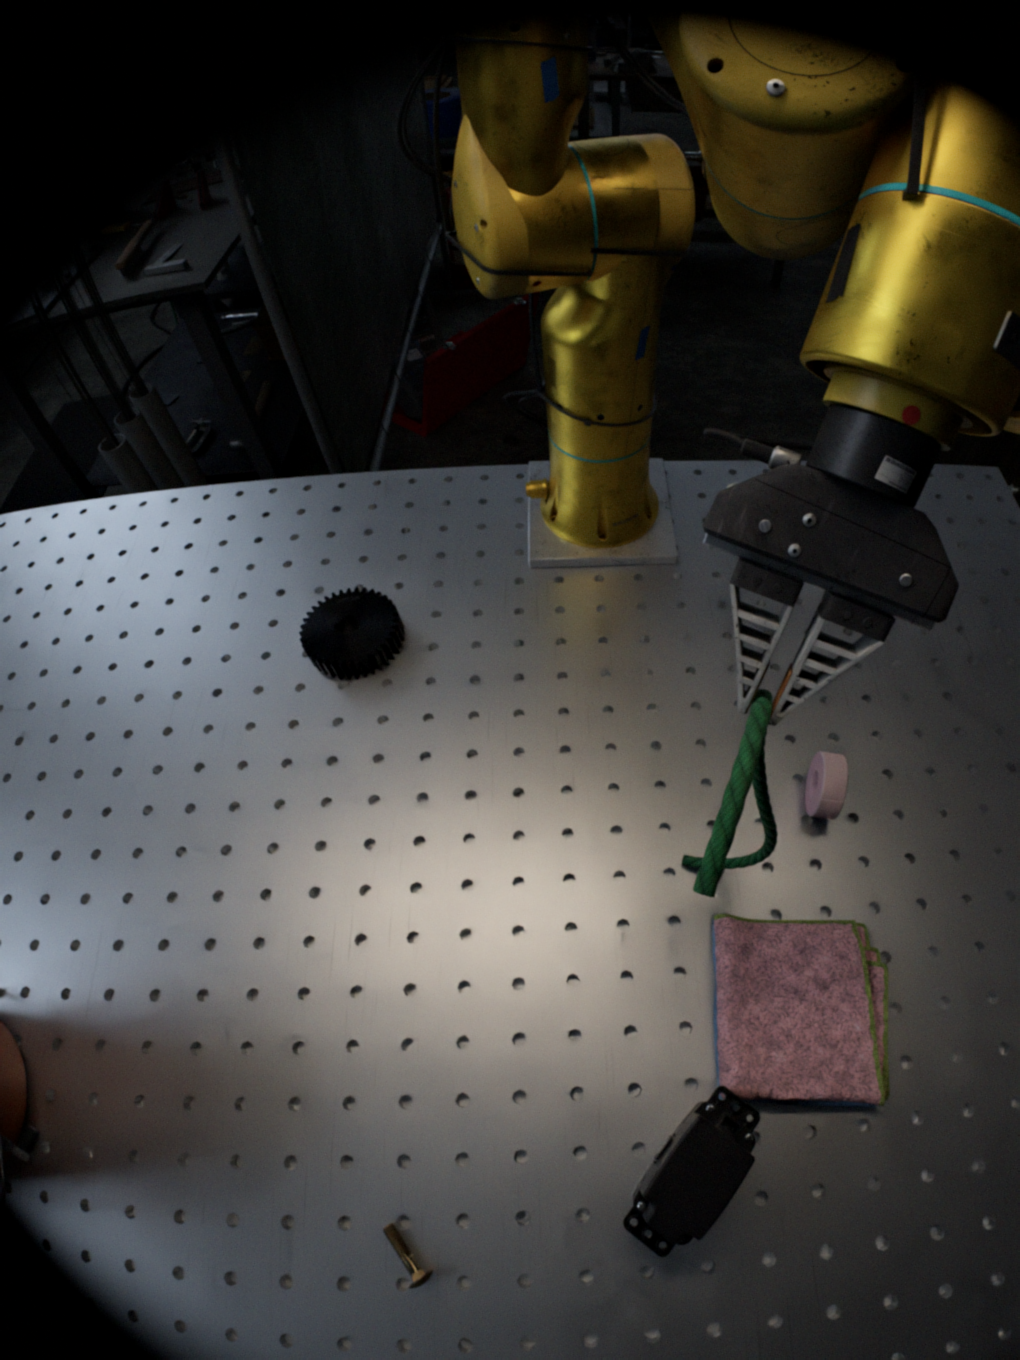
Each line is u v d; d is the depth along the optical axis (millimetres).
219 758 713
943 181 214
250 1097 561
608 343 622
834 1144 563
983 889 674
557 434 740
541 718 749
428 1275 493
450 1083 577
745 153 255
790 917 656
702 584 847
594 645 798
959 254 221
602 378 655
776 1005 593
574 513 822
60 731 721
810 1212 537
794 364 2479
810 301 2720
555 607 822
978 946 657
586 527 831
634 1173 549
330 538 865
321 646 747
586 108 2098
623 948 636
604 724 749
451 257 2600
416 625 803
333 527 874
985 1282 510
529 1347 492
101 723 728
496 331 2067
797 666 335
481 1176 543
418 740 731
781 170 260
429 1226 523
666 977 626
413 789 704
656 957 634
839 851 689
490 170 470
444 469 931
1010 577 877
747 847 687
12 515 887
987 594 860
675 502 914
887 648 811
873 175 239
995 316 230
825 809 660
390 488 911
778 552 307
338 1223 521
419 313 2205
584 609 822
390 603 782
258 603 812
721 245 2938
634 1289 508
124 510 888
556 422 726
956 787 727
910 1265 518
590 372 649
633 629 811
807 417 2323
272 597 817
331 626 760
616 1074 585
